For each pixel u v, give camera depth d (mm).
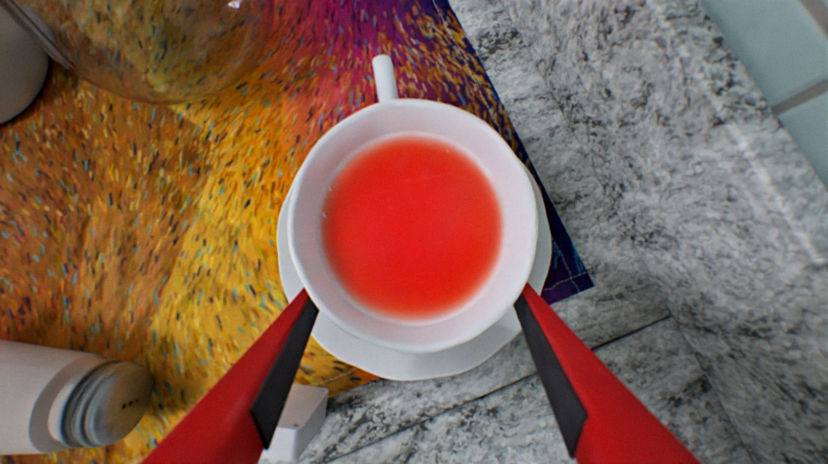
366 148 151
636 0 132
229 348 190
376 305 140
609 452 71
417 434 179
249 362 99
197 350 190
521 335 185
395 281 142
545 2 181
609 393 83
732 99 119
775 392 141
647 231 175
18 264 204
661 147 147
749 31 119
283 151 209
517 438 176
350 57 218
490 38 216
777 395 141
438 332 128
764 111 118
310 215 142
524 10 200
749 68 124
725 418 173
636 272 187
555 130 204
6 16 206
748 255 129
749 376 150
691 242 152
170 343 192
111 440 157
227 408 84
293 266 179
